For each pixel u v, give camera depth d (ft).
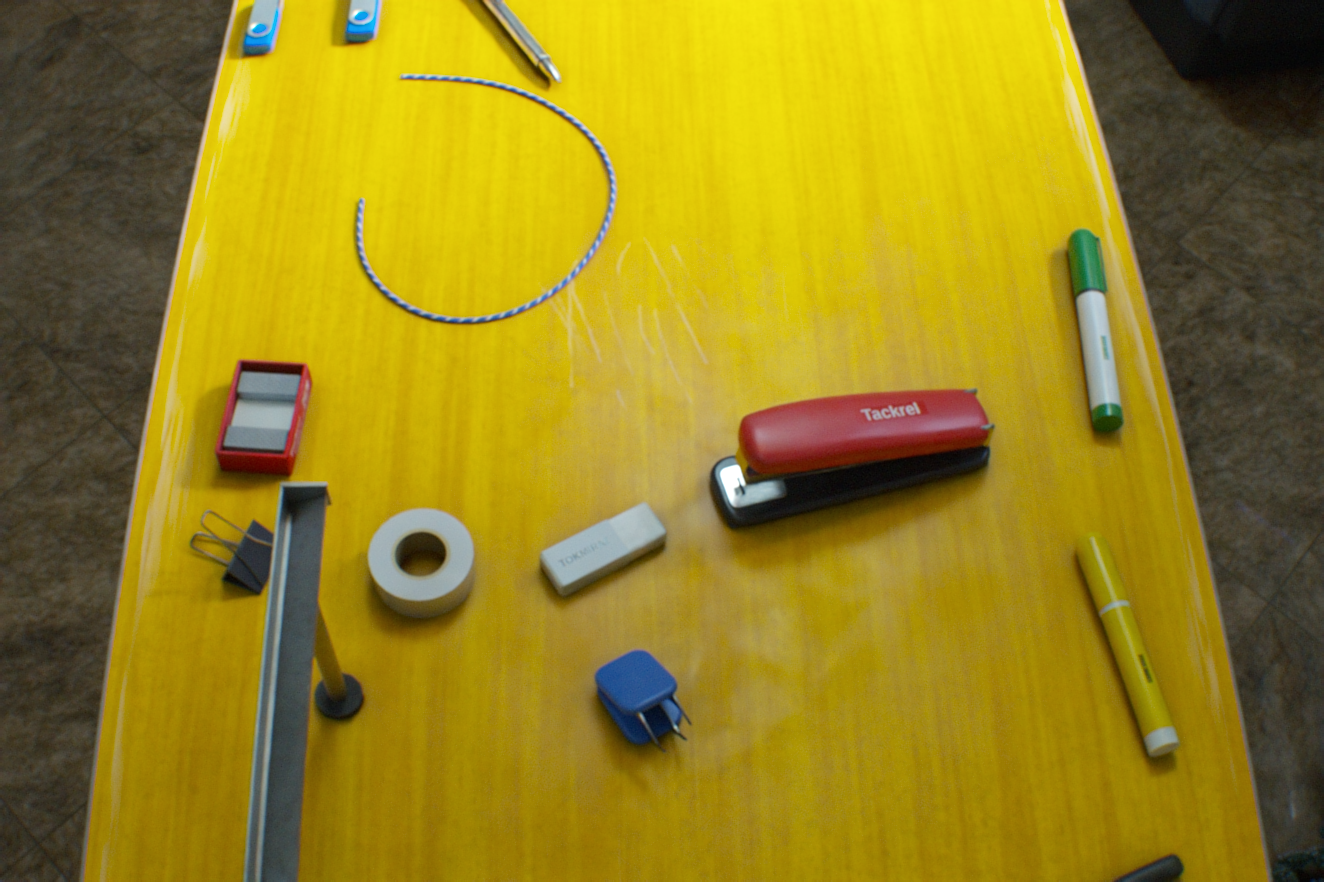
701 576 2.643
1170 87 7.631
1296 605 6.004
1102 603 2.588
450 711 2.492
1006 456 2.796
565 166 3.146
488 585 2.620
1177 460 2.803
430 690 2.511
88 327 6.572
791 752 2.473
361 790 2.411
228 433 2.710
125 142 7.187
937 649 2.580
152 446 2.748
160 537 2.646
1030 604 2.631
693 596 2.622
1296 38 7.265
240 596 2.590
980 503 2.740
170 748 2.432
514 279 2.981
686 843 2.383
